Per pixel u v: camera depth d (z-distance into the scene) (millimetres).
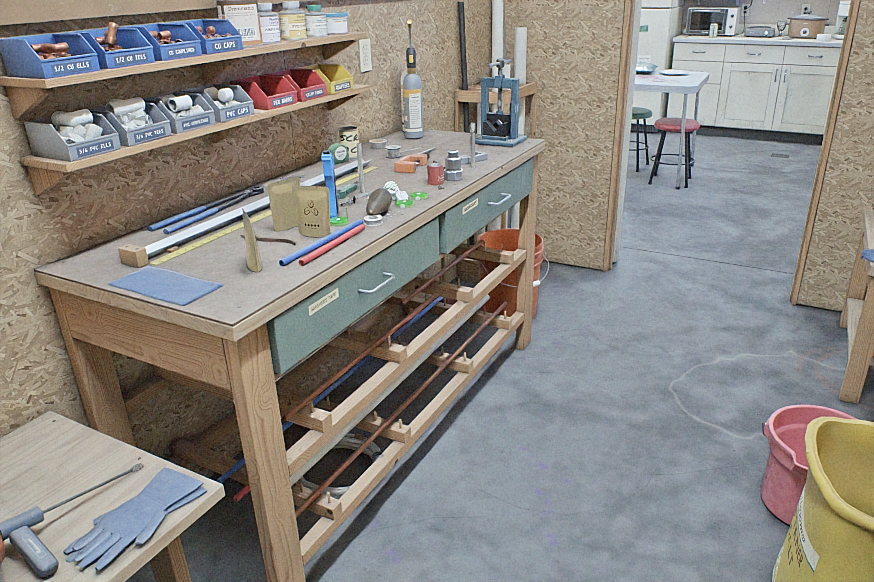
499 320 2675
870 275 2263
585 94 3303
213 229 1727
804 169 5374
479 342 2958
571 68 3287
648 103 6517
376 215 1764
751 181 5096
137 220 1759
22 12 1384
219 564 1859
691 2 6662
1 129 1412
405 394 2604
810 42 5767
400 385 2662
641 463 2203
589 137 3376
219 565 1856
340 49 2254
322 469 2216
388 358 1934
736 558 1832
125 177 1703
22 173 1469
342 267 1542
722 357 2792
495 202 2275
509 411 2486
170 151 1812
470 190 2073
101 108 1580
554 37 3268
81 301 1518
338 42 2248
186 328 1365
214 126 1719
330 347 2583
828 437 1613
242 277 1455
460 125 3301
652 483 2115
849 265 3028
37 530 1264
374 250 1649
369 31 2504
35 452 1480
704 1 6604
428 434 2373
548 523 1973
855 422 1577
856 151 2844
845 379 2453
